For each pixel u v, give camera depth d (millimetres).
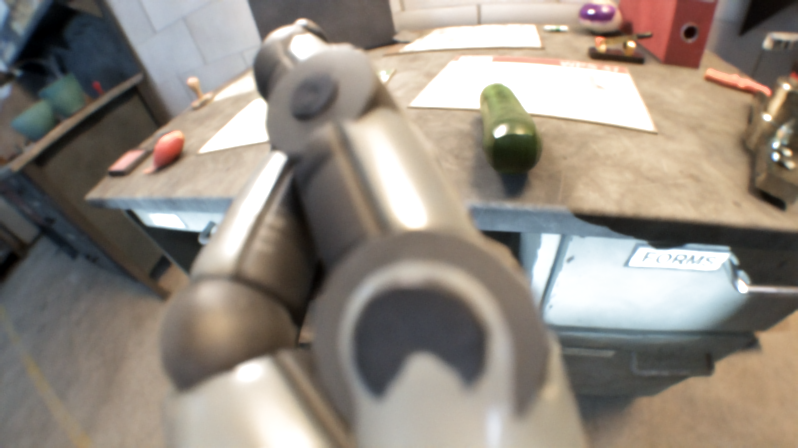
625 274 270
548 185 227
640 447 578
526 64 415
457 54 500
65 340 1150
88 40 868
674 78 344
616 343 386
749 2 400
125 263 1032
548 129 282
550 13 616
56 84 761
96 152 893
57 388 935
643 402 654
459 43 540
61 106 818
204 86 1023
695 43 340
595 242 249
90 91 1117
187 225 431
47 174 713
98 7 740
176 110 1152
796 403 479
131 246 1091
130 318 1192
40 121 684
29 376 996
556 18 621
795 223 148
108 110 910
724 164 207
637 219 194
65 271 1636
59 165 753
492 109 243
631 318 327
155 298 1258
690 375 345
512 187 232
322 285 99
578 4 577
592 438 633
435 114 338
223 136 432
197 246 739
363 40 621
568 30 566
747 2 403
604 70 373
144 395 898
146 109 1081
